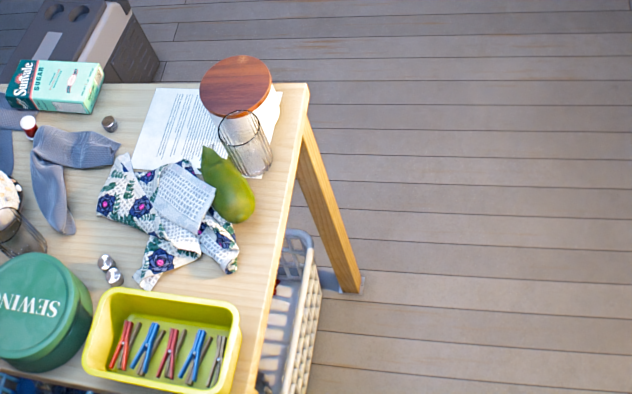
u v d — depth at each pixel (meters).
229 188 1.104
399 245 1.868
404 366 1.680
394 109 2.118
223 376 0.931
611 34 2.019
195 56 2.494
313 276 1.717
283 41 2.409
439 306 1.738
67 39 2.166
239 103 1.172
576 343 1.575
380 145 2.063
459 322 1.698
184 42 2.550
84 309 1.099
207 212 1.130
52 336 1.043
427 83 2.133
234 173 1.134
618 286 1.615
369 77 2.214
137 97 1.366
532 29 2.121
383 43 2.272
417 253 1.838
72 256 1.202
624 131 1.835
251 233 1.124
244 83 1.193
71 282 1.089
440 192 1.917
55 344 1.047
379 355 1.716
